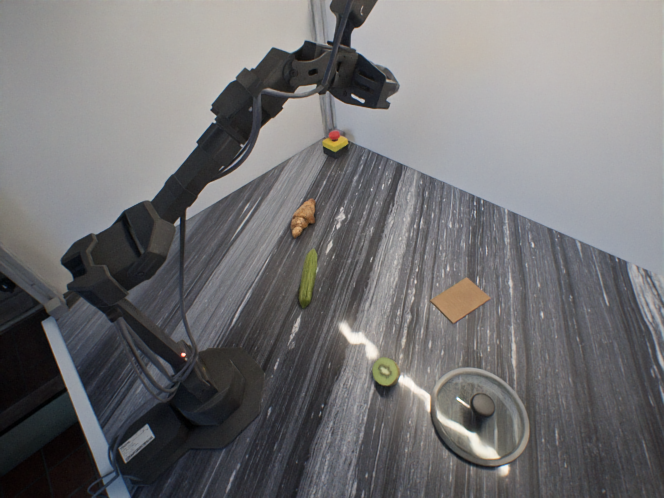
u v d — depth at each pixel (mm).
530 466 592
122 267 398
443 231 982
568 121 768
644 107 661
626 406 636
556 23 686
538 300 802
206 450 666
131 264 401
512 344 739
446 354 740
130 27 796
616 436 607
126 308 467
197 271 984
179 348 604
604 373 679
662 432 603
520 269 866
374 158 1264
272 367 765
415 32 911
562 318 766
